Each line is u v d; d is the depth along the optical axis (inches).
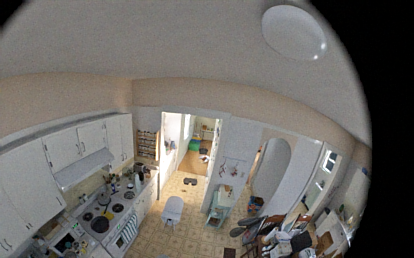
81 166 41.37
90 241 37.83
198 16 11.70
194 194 124.80
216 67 39.50
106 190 73.29
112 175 78.11
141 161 103.67
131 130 74.54
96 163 47.17
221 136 72.61
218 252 63.31
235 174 77.10
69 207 47.33
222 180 83.63
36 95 25.25
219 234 78.10
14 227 11.36
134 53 30.65
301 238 24.77
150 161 100.13
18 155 17.32
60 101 36.92
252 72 33.45
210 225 82.15
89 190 61.62
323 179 62.08
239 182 79.11
